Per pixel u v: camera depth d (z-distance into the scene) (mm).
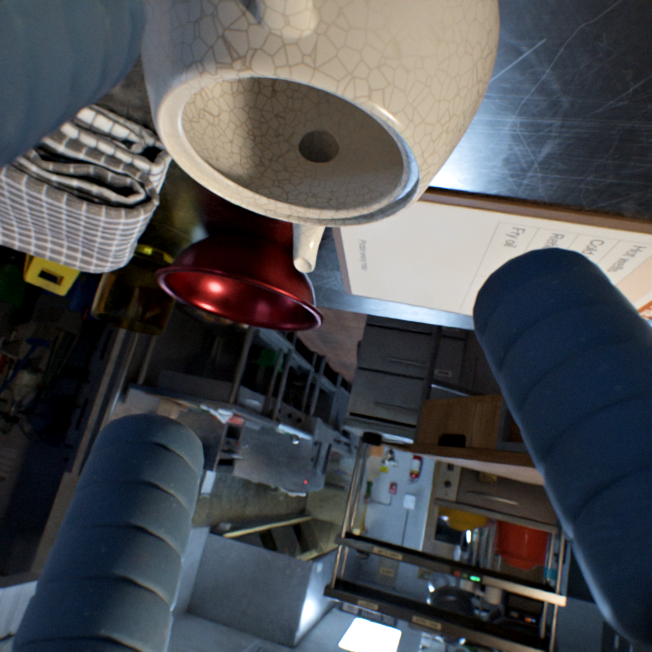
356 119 251
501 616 3005
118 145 322
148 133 331
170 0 147
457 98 163
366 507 8505
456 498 2605
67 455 4403
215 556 5065
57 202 302
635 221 308
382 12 137
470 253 392
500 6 197
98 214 309
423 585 8051
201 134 220
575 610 7108
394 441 2650
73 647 50
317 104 251
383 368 2450
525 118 250
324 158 267
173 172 384
